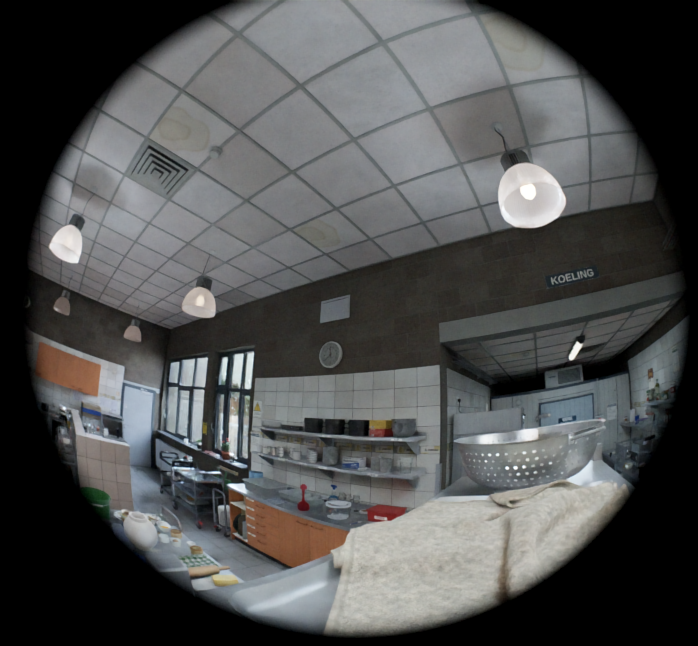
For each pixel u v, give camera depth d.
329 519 2.318
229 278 4.116
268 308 4.595
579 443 0.390
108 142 1.546
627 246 1.968
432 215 2.758
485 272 2.856
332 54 1.263
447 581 0.170
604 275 2.091
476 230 2.921
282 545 2.390
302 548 2.261
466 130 1.767
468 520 0.311
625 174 1.667
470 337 2.742
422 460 2.582
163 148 1.807
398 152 2.050
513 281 2.655
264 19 0.961
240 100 1.540
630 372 3.456
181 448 5.039
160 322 6.346
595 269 2.157
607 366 5.133
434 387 2.787
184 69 1.178
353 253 3.479
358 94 1.565
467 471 0.546
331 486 2.890
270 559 2.458
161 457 4.011
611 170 1.701
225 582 0.849
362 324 3.505
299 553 2.252
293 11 0.935
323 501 2.804
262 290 4.494
